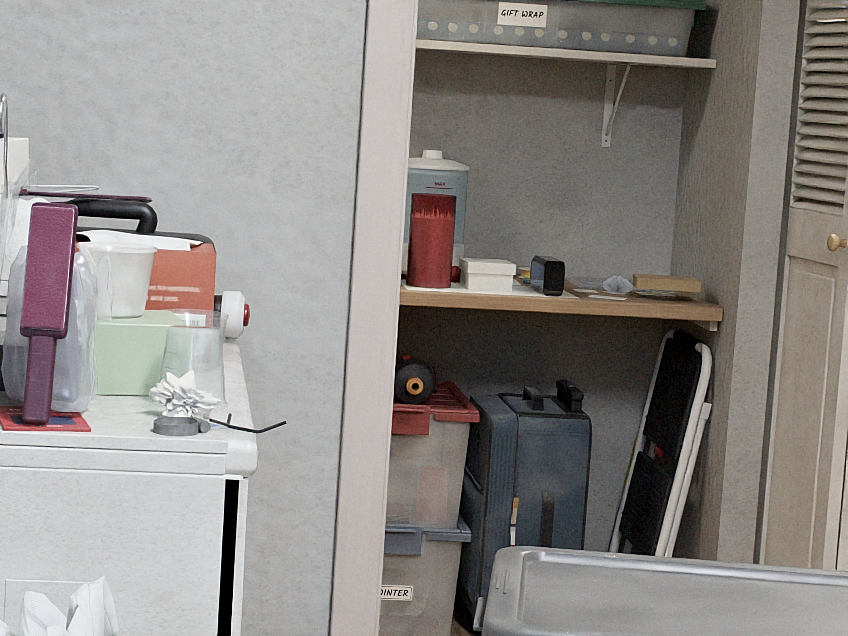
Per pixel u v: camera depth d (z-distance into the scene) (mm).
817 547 4124
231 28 2499
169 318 2044
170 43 2492
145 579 1769
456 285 4529
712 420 4482
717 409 4446
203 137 2511
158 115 2501
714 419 4466
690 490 4640
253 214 2529
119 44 2486
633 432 4975
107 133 2497
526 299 4375
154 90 2497
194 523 1768
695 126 4763
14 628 1759
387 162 2529
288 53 2510
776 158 4298
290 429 2567
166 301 2206
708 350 4497
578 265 4909
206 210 2522
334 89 2522
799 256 4270
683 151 4865
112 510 1758
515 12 4556
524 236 4886
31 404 1753
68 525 1755
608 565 1838
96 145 2497
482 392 4920
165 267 2202
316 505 2582
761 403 4359
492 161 4855
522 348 4918
